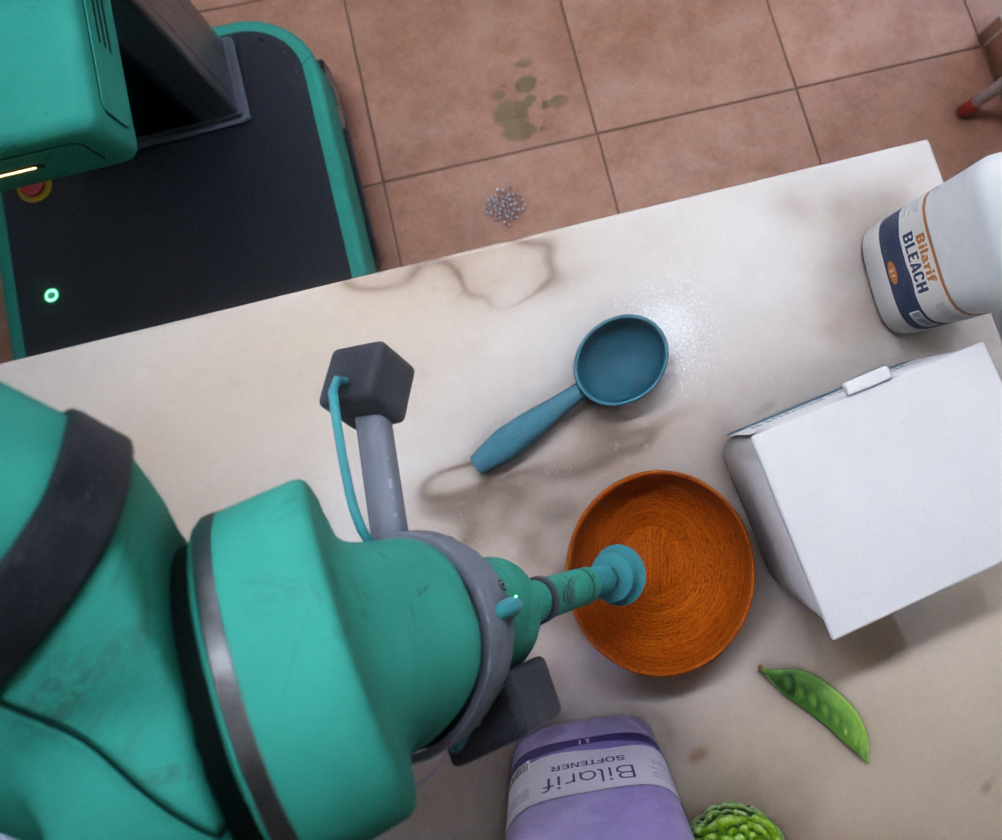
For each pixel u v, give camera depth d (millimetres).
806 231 648
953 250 511
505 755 547
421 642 233
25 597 159
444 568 265
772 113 1648
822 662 576
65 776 168
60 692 166
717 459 602
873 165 666
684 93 1642
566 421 600
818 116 1654
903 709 573
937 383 501
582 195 1577
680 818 412
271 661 182
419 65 1610
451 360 603
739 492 585
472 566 284
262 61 1311
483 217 1551
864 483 484
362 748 184
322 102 1306
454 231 1541
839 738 566
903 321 602
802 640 578
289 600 189
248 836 182
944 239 519
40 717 166
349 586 219
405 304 610
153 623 178
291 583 191
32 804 167
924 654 583
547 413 578
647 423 604
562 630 567
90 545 168
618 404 579
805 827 551
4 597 157
